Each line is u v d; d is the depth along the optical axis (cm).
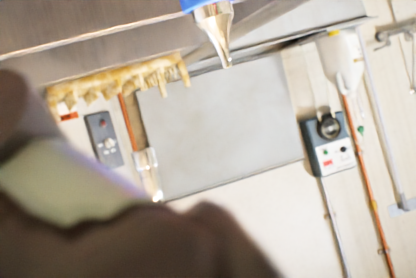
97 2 97.6
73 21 96.7
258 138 341.2
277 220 348.9
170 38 156.7
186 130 330.6
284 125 344.5
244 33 140.9
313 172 351.9
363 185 361.4
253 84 338.3
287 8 118.5
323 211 355.3
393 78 367.9
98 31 97.6
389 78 367.4
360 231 360.0
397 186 361.0
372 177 362.8
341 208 357.8
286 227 349.9
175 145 329.7
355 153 358.7
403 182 367.2
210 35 21.6
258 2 123.9
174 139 329.3
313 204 354.0
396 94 368.1
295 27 290.3
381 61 366.5
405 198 360.8
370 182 362.4
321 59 309.6
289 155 346.5
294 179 351.9
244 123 338.6
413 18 372.2
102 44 152.8
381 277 362.1
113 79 161.8
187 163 332.0
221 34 21.6
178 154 330.4
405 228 366.6
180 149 330.5
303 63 355.4
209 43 159.8
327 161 345.3
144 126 325.0
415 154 369.6
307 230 352.7
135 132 332.5
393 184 365.7
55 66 150.1
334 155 346.4
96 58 152.4
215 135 334.9
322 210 355.1
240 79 336.3
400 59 369.4
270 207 348.2
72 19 96.7
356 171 360.7
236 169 339.2
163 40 156.3
